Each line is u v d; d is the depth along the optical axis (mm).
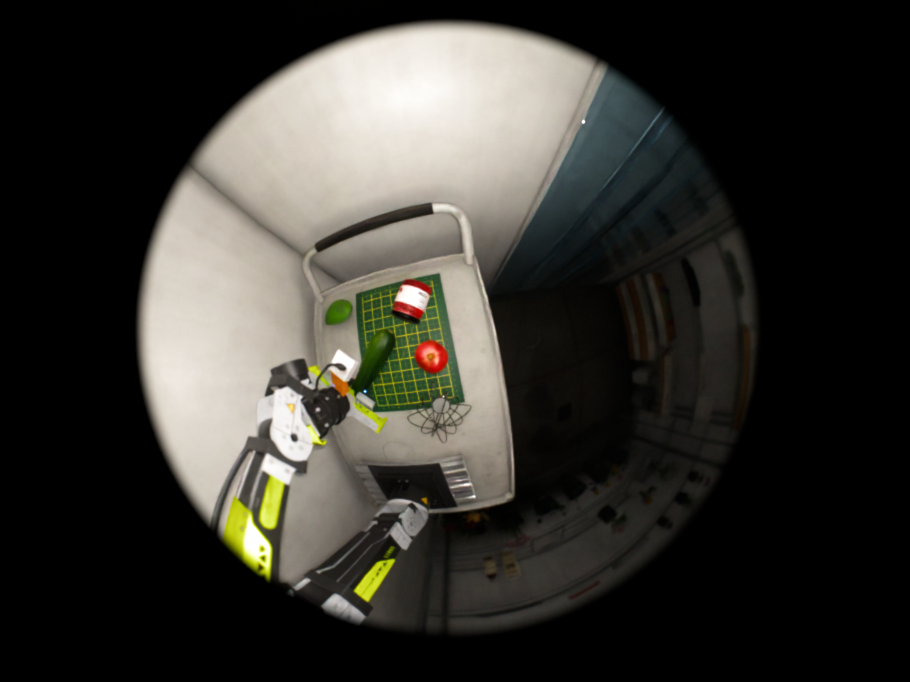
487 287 1000
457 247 538
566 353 1164
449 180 256
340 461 307
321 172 139
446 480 285
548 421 1088
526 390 1133
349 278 561
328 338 378
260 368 173
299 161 89
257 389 151
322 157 109
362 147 128
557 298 1229
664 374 516
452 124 118
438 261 385
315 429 147
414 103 68
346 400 238
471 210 364
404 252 506
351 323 382
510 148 167
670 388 420
